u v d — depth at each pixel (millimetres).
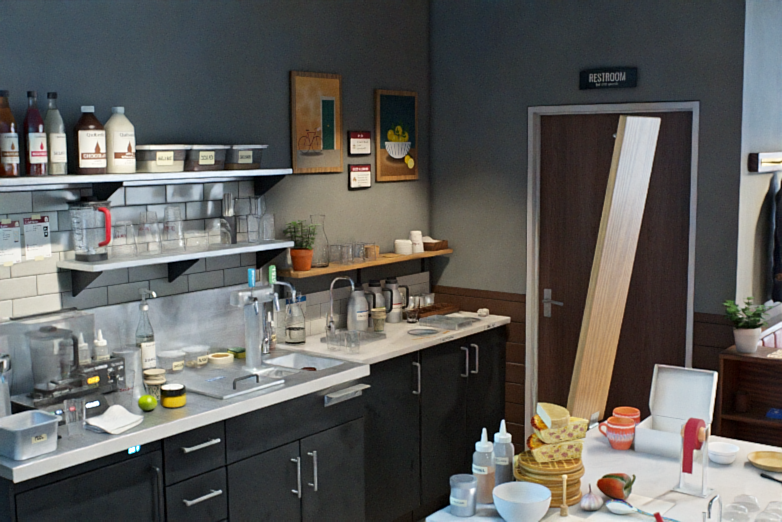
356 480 3981
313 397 3729
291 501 3667
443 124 5221
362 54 4773
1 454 2781
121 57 3633
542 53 4799
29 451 2756
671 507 2470
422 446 4509
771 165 4449
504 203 5028
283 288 4423
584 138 4772
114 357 3550
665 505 2482
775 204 4708
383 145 4929
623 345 4752
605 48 4584
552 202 4922
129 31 3654
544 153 4922
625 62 4528
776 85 4592
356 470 3976
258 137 4240
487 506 2493
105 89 3586
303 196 4500
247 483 3470
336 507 3888
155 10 3744
